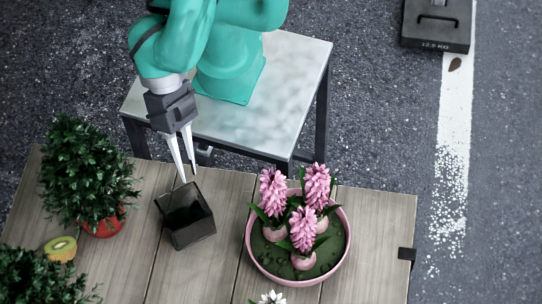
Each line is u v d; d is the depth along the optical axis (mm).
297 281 1337
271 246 1386
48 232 1496
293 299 1411
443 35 2548
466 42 2531
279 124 1662
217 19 1506
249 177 1537
